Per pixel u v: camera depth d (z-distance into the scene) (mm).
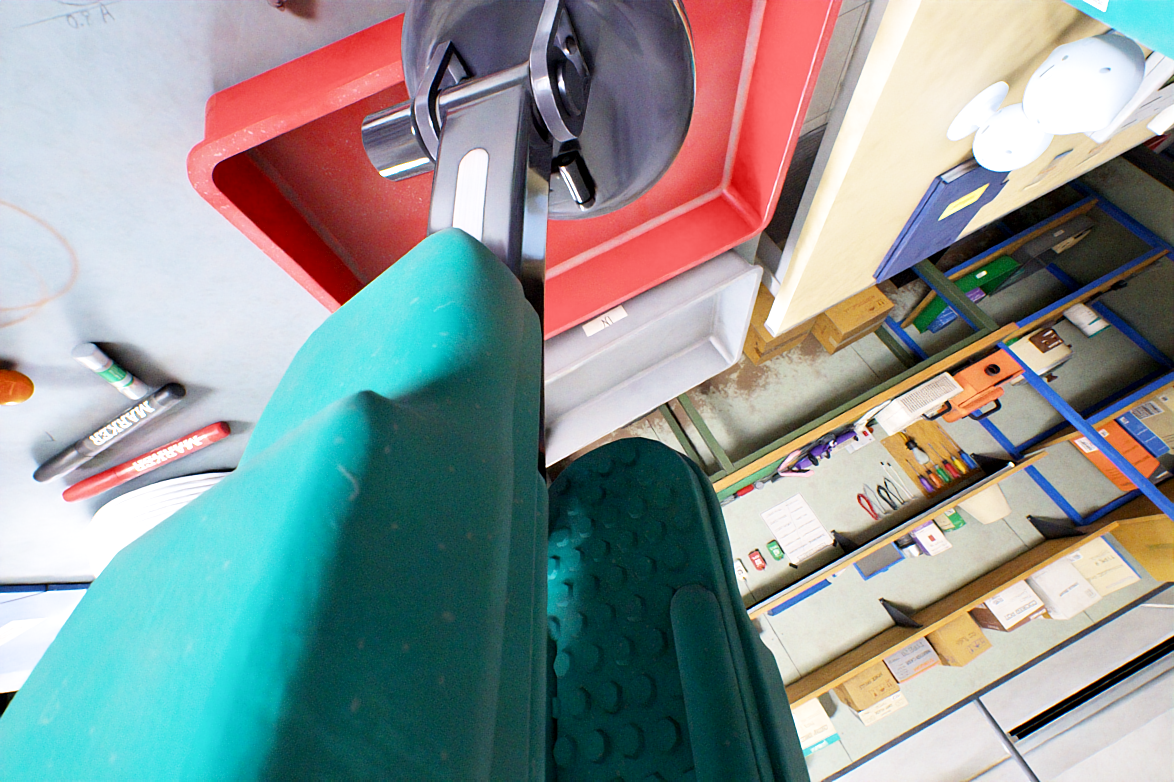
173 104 232
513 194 70
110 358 322
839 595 2233
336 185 298
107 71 213
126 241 273
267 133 207
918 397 1946
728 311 655
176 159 251
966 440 2402
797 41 315
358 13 236
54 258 263
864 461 2441
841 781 3602
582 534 67
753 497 2459
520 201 70
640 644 54
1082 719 2895
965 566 2198
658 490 63
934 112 461
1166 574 1961
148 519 432
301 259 272
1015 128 449
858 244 636
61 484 403
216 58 226
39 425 346
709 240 454
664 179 424
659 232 462
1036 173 716
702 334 744
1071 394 2406
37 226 248
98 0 195
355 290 340
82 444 366
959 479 2331
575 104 78
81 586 536
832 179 500
